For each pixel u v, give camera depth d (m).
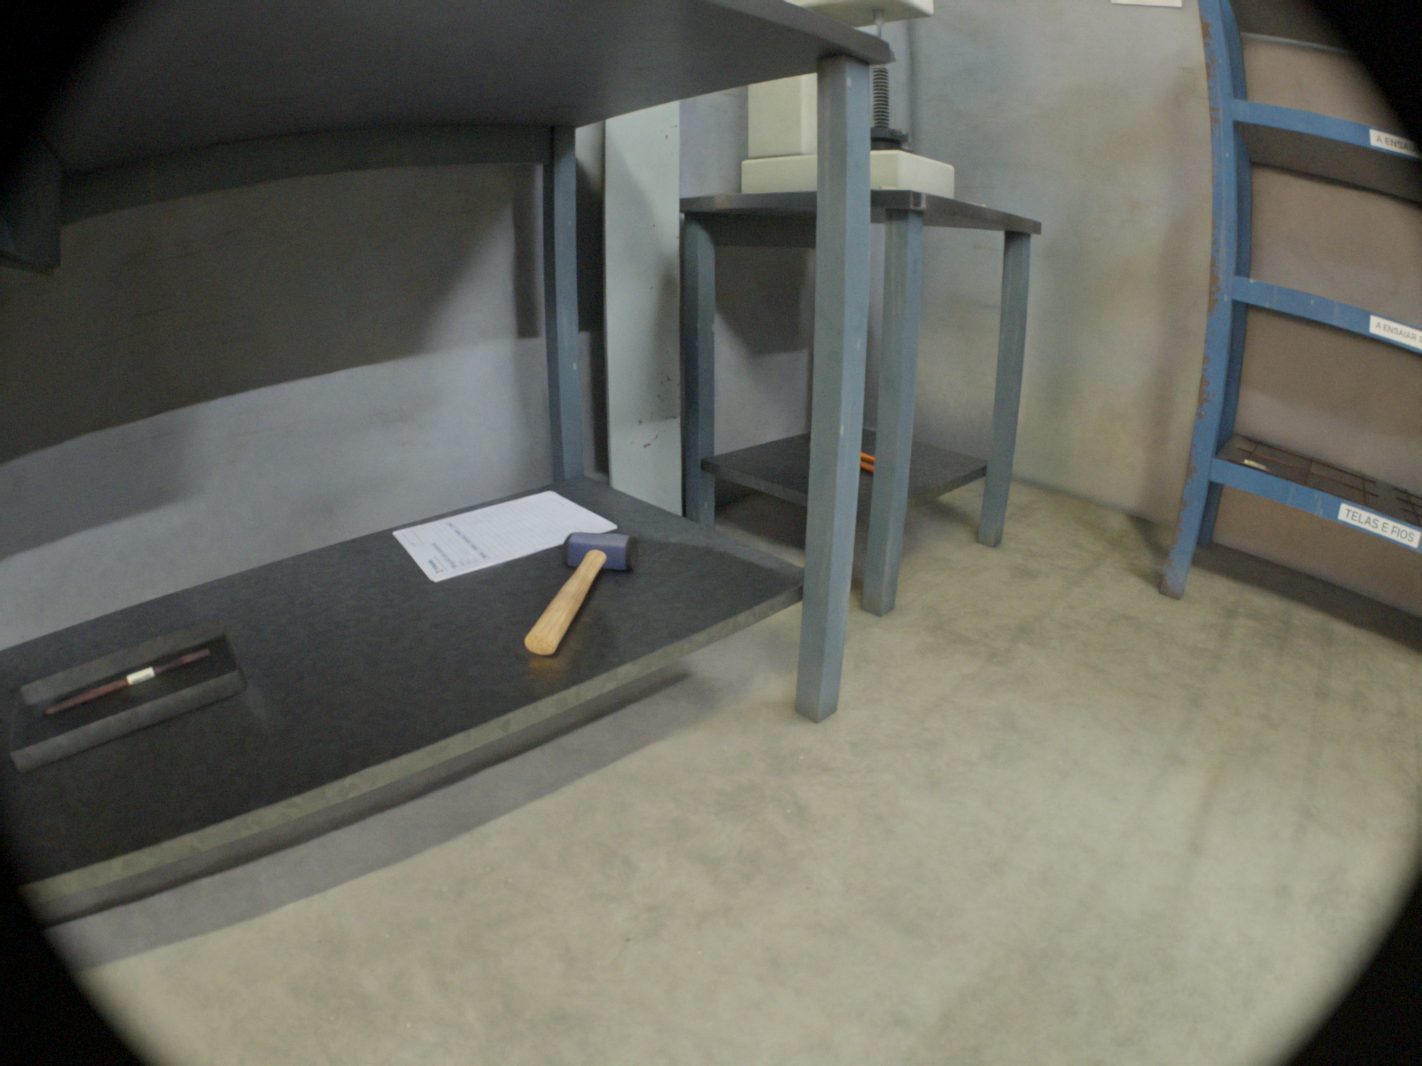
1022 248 1.268
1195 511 1.183
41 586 0.731
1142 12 1.211
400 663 0.724
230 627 0.765
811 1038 0.503
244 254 0.871
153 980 0.428
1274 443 1.340
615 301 1.238
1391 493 1.009
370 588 0.887
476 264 1.163
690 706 0.999
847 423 0.810
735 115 1.436
